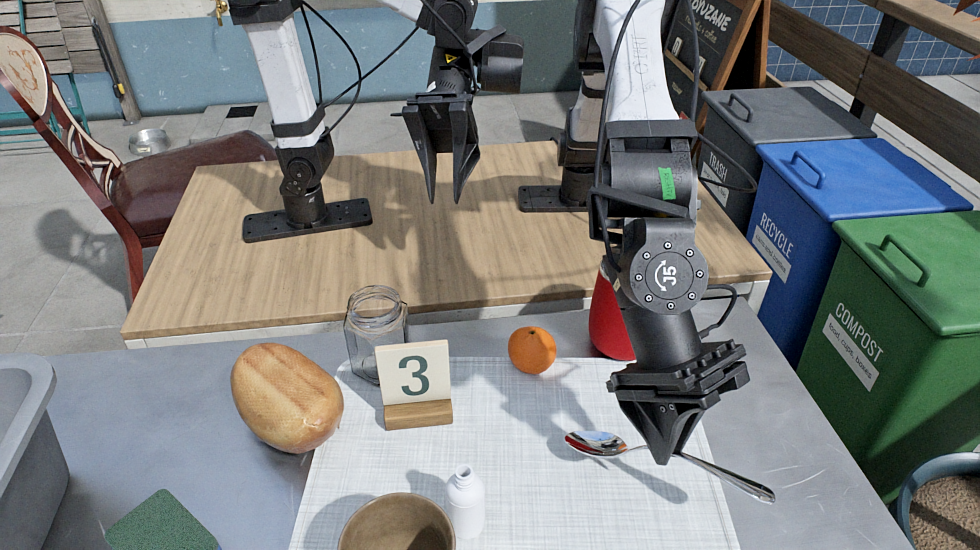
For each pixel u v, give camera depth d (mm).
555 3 3323
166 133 3144
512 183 1085
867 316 1296
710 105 1886
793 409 704
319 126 898
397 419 671
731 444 668
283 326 832
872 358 1292
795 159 1546
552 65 3533
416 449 664
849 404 1385
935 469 1170
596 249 929
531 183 1084
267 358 669
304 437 608
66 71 3032
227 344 799
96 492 630
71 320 2119
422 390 675
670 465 644
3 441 512
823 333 1458
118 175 1895
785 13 2272
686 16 2329
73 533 594
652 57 566
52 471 594
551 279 875
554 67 3542
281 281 879
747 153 1727
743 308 841
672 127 523
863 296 1302
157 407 718
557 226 979
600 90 757
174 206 1764
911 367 1192
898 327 1207
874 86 1857
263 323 822
